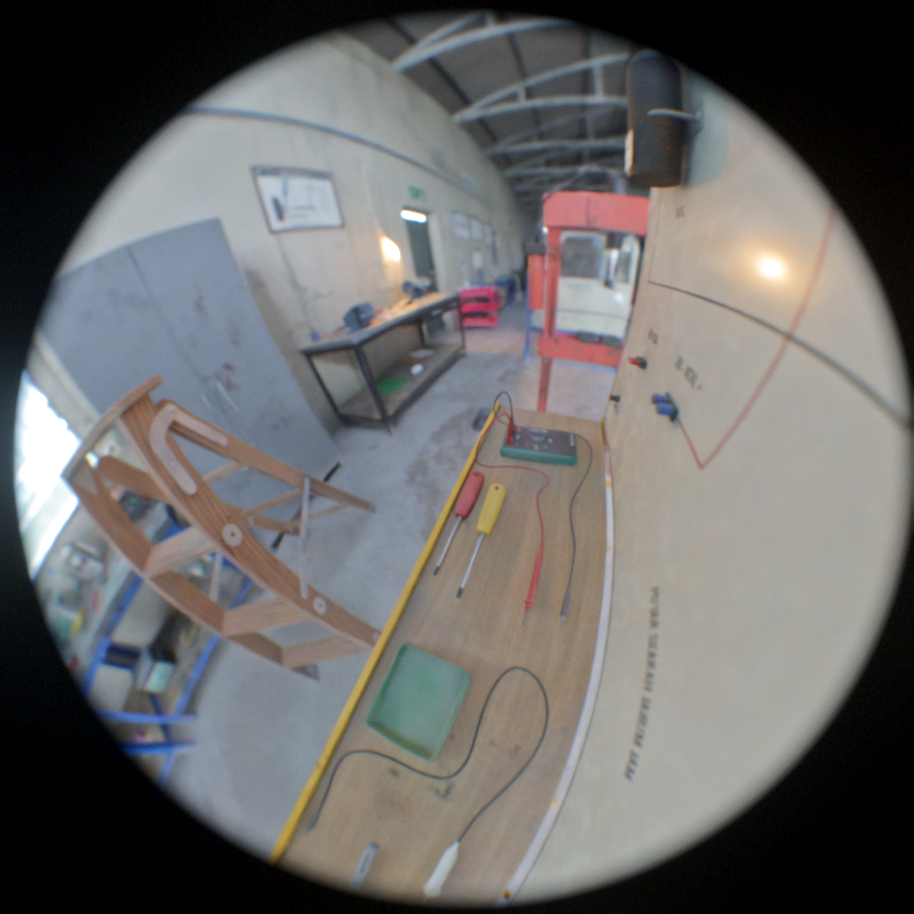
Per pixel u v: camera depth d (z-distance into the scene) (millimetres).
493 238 4277
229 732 348
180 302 412
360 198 1258
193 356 545
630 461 272
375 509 1312
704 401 124
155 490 316
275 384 978
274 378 963
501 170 3694
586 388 2012
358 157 977
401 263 2092
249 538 369
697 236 95
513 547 356
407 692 212
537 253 715
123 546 182
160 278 294
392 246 1869
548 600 288
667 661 90
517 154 2952
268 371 919
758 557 57
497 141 2368
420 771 134
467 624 279
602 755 83
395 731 172
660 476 185
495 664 235
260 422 944
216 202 422
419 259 2545
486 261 4365
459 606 299
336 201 1086
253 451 485
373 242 1633
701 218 81
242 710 457
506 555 347
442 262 2827
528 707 189
